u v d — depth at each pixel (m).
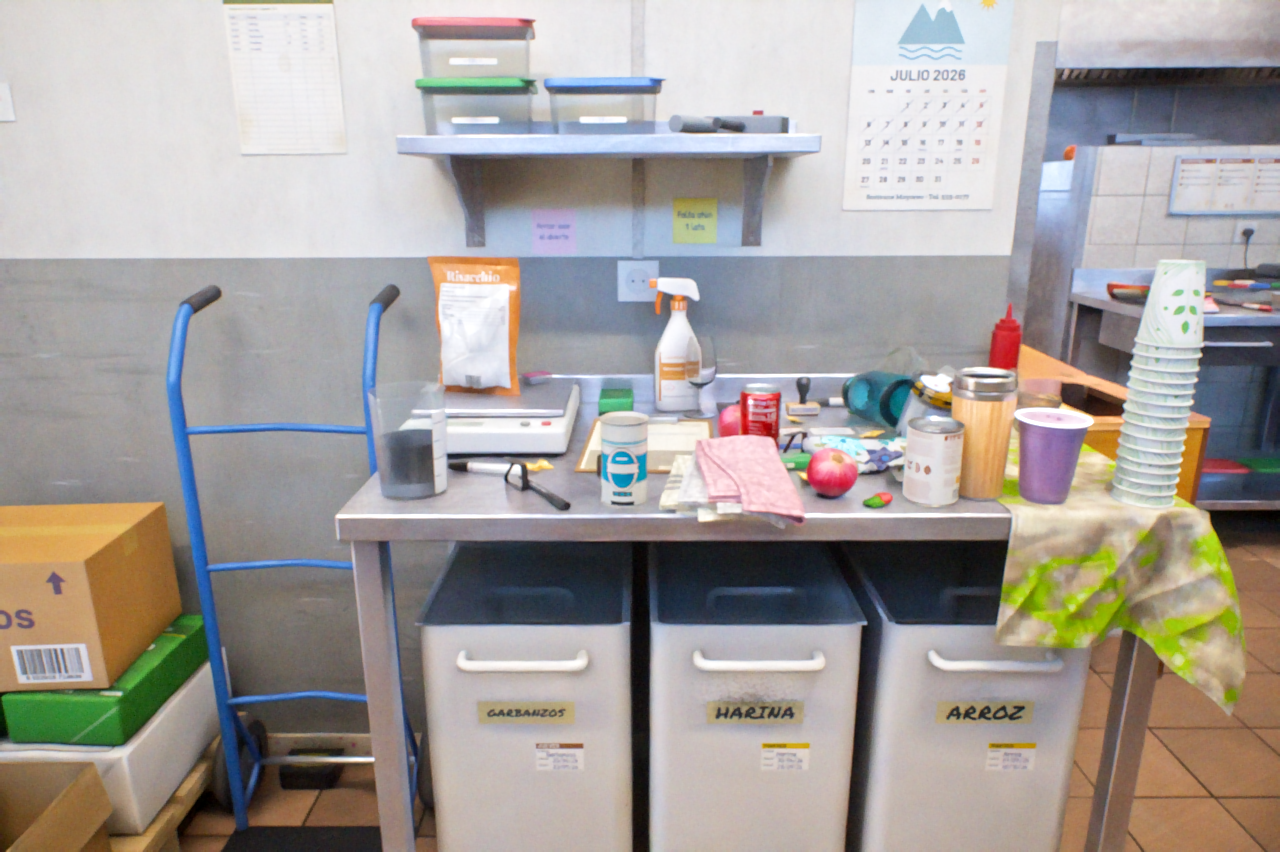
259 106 1.636
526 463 1.338
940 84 1.619
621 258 1.716
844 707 1.298
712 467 1.210
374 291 1.736
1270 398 3.727
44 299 1.744
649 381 1.747
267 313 1.750
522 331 1.758
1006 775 1.329
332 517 1.875
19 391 1.798
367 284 1.733
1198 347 1.104
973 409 1.162
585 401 1.760
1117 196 3.552
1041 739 1.311
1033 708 1.295
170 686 1.717
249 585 1.921
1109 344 3.432
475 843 1.370
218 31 1.602
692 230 1.697
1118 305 3.282
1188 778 1.966
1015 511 1.153
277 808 1.882
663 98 1.632
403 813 1.319
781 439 1.500
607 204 1.687
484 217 1.695
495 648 1.271
